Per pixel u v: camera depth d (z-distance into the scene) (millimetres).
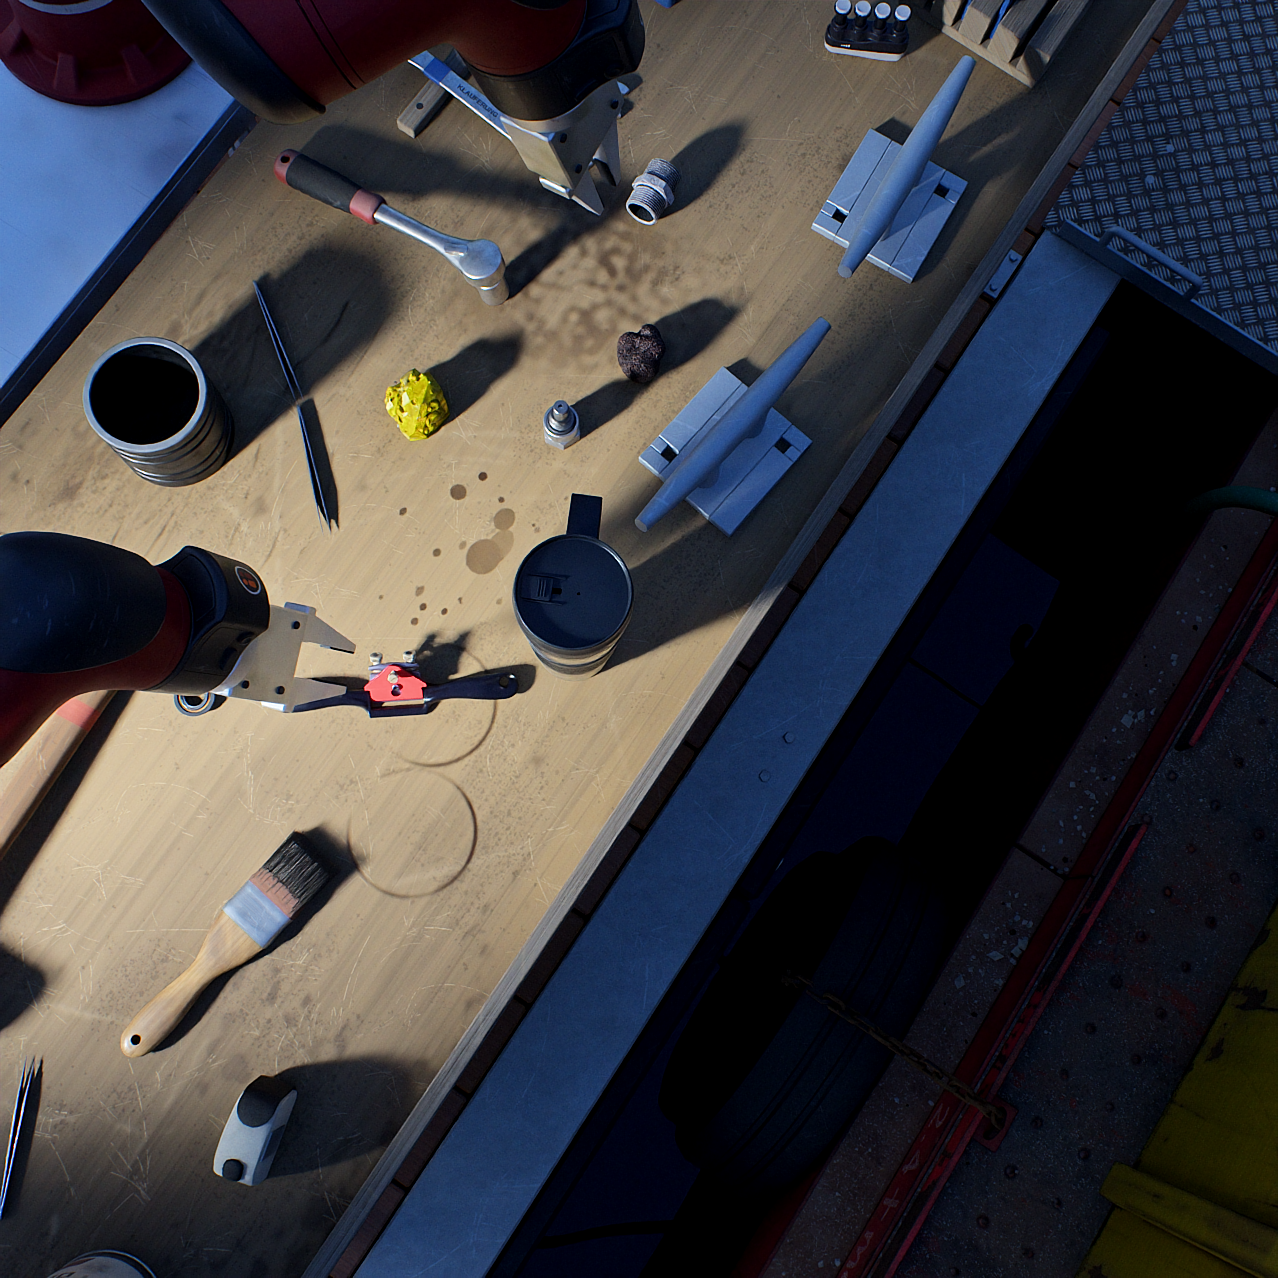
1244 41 2281
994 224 1288
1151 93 2247
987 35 1316
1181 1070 1930
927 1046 2009
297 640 992
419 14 672
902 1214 1872
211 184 1239
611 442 1216
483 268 1174
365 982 1106
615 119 907
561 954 1903
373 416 1205
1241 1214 1451
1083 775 2110
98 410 1112
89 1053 1080
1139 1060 1929
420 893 1124
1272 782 2026
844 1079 1911
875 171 1279
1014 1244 1866
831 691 2005
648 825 2153
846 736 2006
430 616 1172
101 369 1104
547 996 1887
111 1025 1085
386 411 1207
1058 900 2045
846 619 2030
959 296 1215
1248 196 2220
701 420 1216
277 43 664
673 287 1251
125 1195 1061
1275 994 1732
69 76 1244
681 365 1236
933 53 1321
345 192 1207
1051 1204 1880
